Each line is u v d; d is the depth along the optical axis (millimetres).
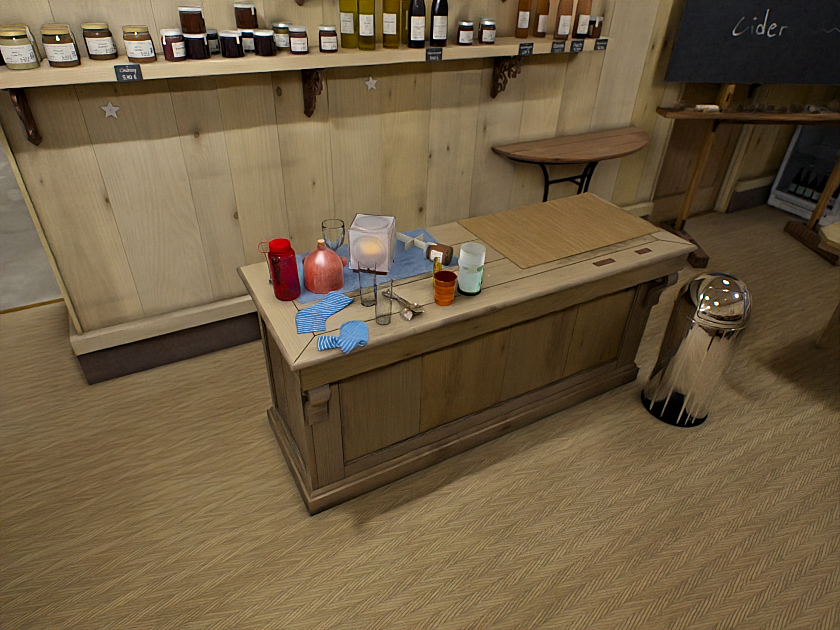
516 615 1822
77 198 2241
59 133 2098
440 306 1880
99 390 2624
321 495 2082
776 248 4145
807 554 2046
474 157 3107
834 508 2221
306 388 1680
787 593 1919
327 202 2803
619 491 2251
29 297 3246
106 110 2130
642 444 2467
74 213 2263
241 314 2828
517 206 3465
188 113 2280
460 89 2841
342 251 2167
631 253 2255
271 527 2057
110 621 1760
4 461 2261
